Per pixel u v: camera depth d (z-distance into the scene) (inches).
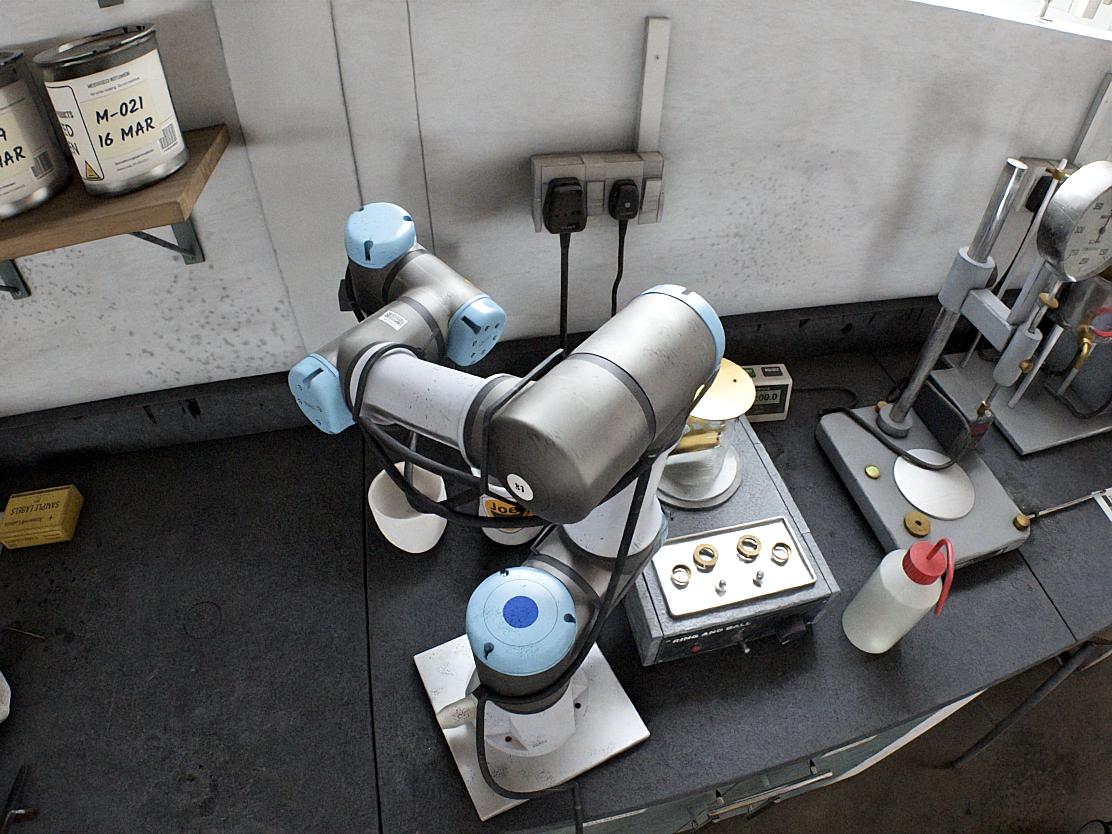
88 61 15.68
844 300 40.13
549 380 13.70
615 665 26.41
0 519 29.35
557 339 36.52
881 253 37.80
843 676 25.92
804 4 25.56
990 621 27.54
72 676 23.97
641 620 25.03
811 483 33.82
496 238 31.44
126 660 24.93
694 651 25.22
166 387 32.84
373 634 27.01
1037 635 26.81
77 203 18.97
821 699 25.20
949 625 27.51
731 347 39.18
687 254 34.78
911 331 42.11
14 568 27.59
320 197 27.31
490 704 21.73
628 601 26.92
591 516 19.88
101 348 29.88
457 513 14.70
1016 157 34.16
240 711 23.95
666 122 28.82
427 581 29.08
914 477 31.69
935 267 39.74
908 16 26.58
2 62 15.94
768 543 26.73
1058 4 34.45
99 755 21.66
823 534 31.42
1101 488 33.57
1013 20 27.32
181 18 20.39
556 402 12.96
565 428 12.56
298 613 27.50
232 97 23.30
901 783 50.61
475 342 20.35
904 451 32.55
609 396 13.33
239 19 20.92
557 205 27.67
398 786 22.37
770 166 31.71
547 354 36.21
